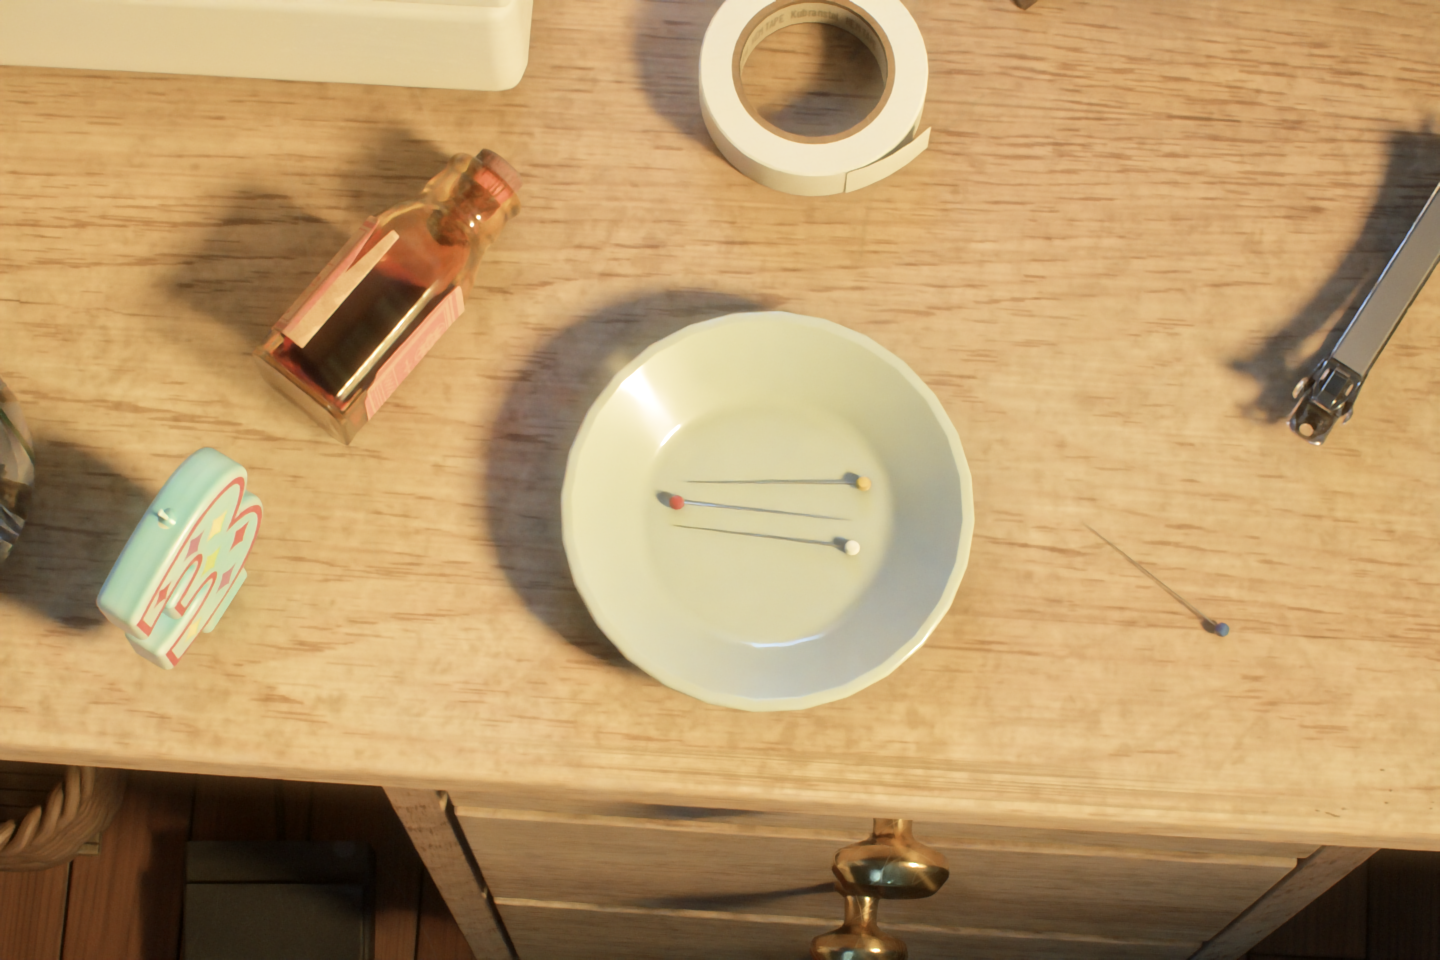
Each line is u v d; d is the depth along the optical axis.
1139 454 0.840
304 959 1.522
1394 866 1.573
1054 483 0.838
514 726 0.821
